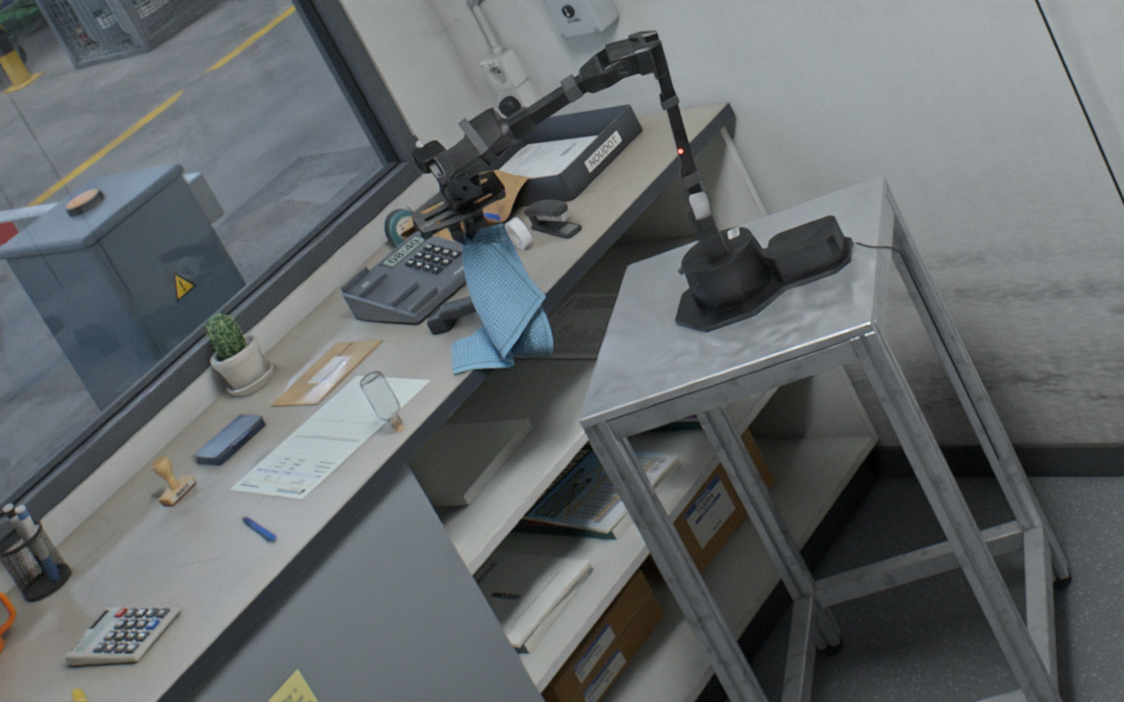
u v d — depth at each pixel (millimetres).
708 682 3753
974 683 3517
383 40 4126
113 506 3465
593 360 3807
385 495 3175
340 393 3469
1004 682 3486
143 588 3133
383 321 3678
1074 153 3547
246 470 3358
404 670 3152
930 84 3640
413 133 4151
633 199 3676
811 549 4028
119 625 3006
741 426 3882
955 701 3497
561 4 3936
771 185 3977
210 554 3137
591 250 3570
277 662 2982
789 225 3409
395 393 3370
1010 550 3626
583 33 3945
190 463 3485
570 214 3645
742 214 4018
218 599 2991
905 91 3679
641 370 3170
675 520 3935
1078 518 3805
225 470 3395
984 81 3572
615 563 3630
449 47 4257
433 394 3303
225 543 3148
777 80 3830
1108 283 3654
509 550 3835
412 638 3173
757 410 3924
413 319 3583
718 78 3908
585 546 3727
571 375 3791
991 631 3622
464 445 3679
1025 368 3865
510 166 4089
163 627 2971
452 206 3222
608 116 4005
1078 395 3828
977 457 4039
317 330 3780
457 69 4264
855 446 4141
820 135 3842
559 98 3128
